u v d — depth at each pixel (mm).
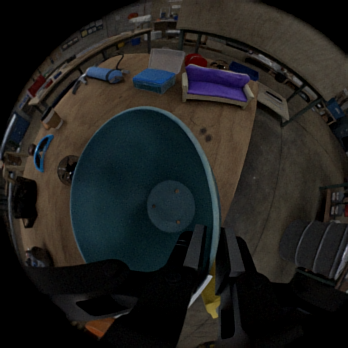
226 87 277
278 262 1085
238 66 1087
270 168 1254
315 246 655
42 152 187
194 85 263
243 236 1073
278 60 546
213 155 287
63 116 224
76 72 1035
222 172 283
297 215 1234
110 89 273
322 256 519
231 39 507
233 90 281
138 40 1301
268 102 1223
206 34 502
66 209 196
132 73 299
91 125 245
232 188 281
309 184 1368
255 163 1226
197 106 306
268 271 1045
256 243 1082
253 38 397
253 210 1134
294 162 1360
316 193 1383
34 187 151
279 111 1232
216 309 250
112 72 226
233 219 1085
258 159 1243
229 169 288
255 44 462
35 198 152
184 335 623
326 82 390
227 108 323
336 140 2108
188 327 706
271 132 1365
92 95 258
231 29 363
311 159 1478
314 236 738
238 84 277
